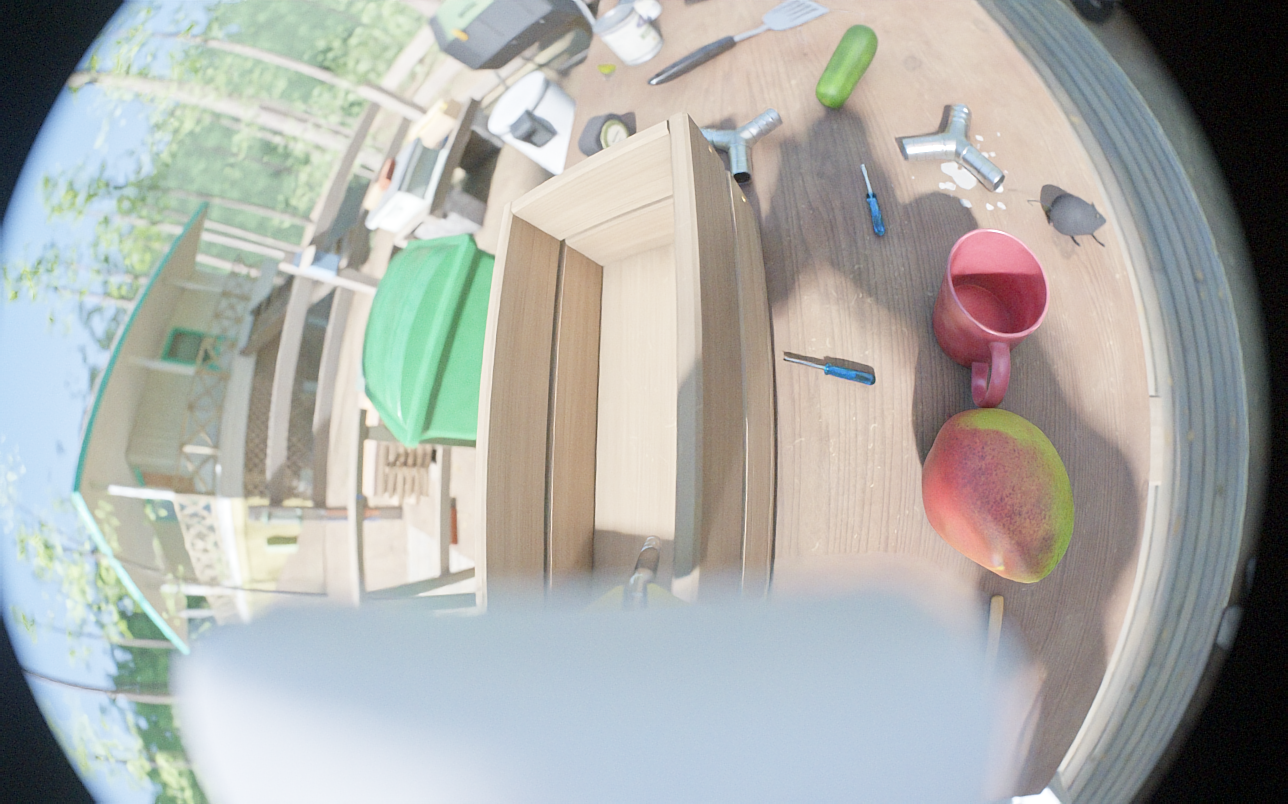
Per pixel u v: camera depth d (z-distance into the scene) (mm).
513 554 330
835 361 320
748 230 316
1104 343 153
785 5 344
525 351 354
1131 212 320
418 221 1984
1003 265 187
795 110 349
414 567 2367
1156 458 115
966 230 242
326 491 2132
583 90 600
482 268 844
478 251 821
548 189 308
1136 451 125
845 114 311
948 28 202
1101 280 149
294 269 1816
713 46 399
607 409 430
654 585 187
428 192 1922
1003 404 223
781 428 346
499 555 317
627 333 425
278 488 1850
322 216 1947
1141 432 121
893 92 272
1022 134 181
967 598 221
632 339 420
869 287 303
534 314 364
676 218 222
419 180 1867
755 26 381
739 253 284
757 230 346
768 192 369
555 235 385
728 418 235
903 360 282
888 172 287
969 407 243
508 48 1303
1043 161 172
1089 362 165
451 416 917
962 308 182
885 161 288
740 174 385
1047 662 152
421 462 2058
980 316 235
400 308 825
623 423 415
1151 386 350
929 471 215
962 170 236
